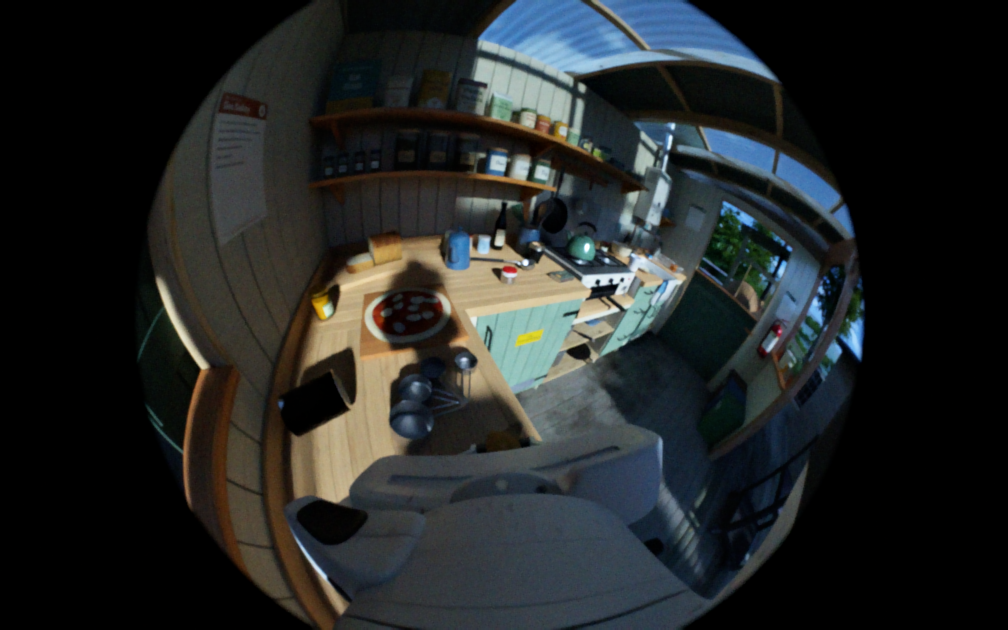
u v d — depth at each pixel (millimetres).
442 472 104
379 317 535
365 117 431
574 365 1585
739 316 1256
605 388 1568
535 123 721
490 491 75
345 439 282
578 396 1482
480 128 731
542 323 945
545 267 1043
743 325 1201
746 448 845
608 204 1419
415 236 979
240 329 180
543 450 123
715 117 368
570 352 1684
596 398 1479
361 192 722
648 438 82
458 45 387
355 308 574
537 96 709
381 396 378
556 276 925
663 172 1200
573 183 1177
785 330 666
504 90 644
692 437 1137
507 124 629
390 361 454
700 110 445
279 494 120
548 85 668
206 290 88
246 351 190
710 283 1566
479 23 265
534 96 705
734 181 915
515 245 1245
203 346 82
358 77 297
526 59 523
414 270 815
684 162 1403
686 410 1385
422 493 77
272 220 282
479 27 290
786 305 648
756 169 443
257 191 188
